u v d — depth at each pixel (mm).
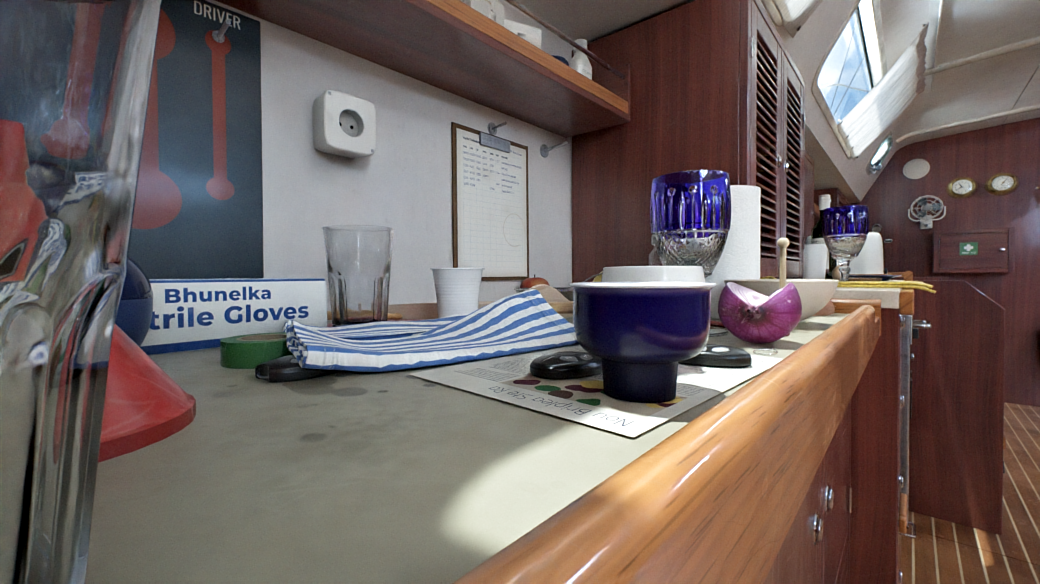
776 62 1069
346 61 699
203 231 545
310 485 146
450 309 550
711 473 110
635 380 230
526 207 1019
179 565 106
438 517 126
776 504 161
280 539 116
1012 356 3174
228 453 172
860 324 438
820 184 2978
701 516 103
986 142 3242
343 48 683
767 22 992
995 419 1587
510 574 65
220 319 424
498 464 161
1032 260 3105
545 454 170
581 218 1139
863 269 1676
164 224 517
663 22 989
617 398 237
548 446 178
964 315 1634
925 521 1673
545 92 852
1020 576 1368
